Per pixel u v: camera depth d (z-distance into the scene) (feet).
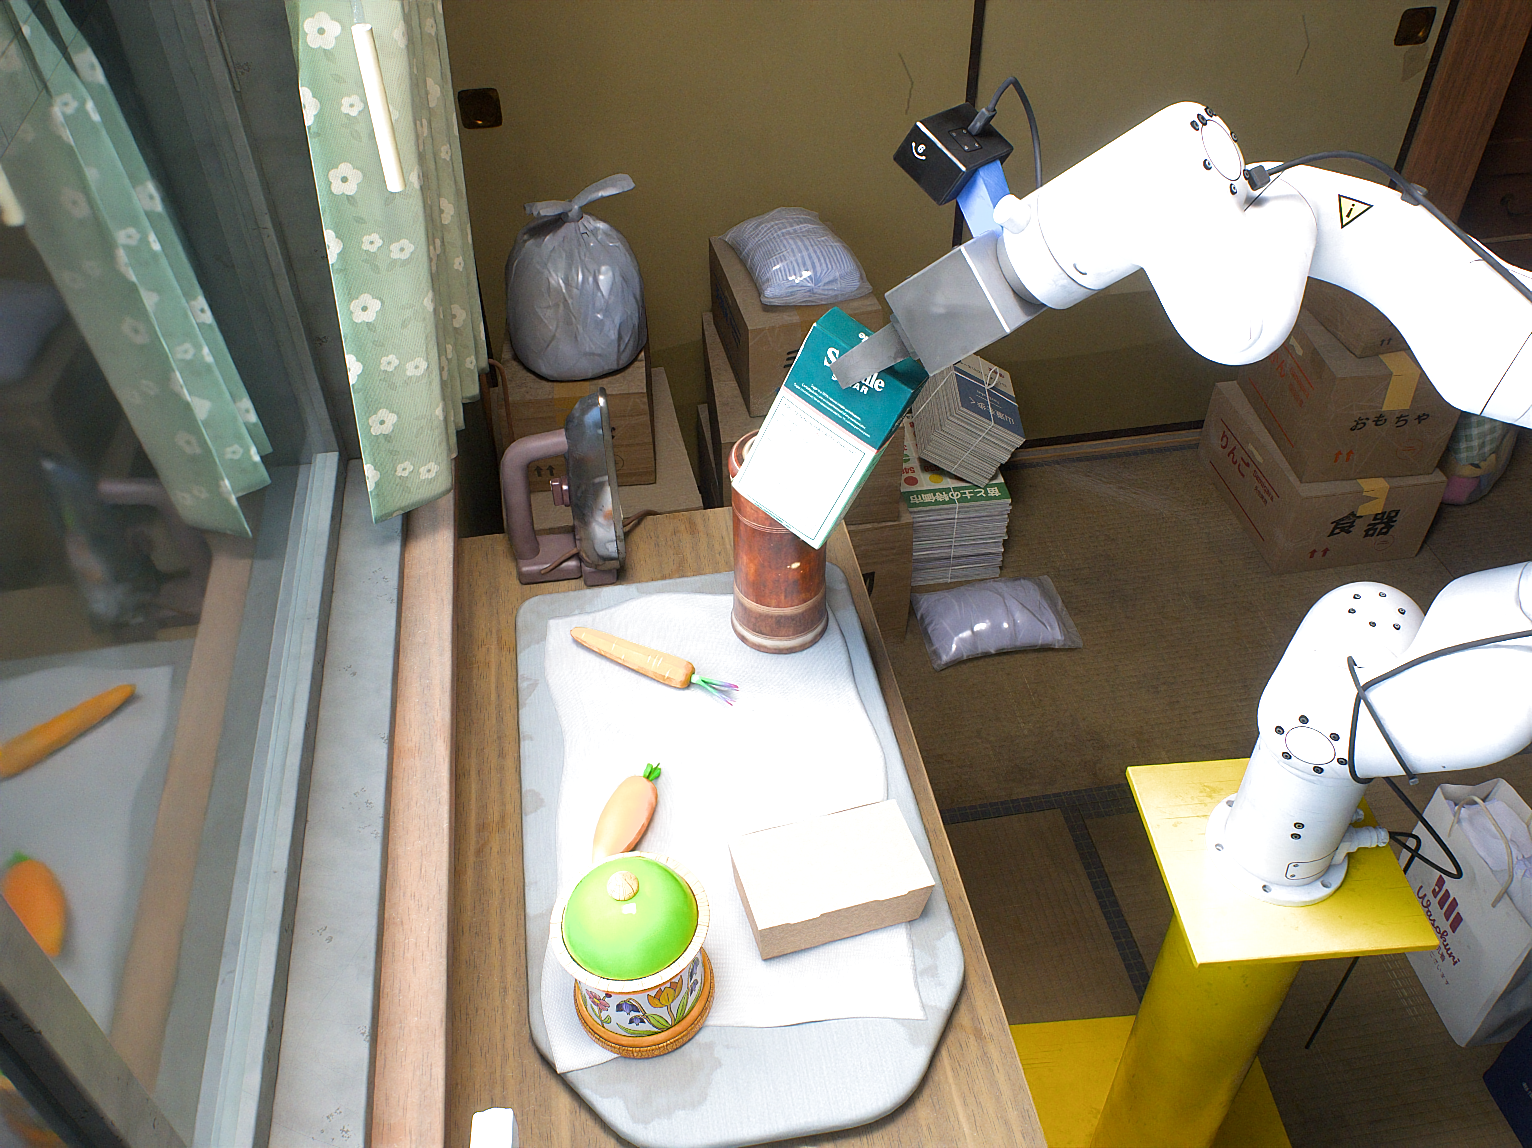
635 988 3.048
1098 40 7.327
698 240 7.655
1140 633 7.911
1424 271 2.578
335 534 4.004
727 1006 3.397
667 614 4.478
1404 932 3.765
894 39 7.041
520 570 4.705
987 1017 3.482
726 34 6.875
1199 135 2.400
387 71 3.166
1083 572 8.320
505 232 7.421
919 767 4.109
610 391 6.064
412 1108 2.782
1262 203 2.552
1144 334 8.769
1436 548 8.439
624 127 7.123
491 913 3.740
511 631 4.582
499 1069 3.394
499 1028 3.479
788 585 4.136
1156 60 7.465
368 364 3.590
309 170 3.683
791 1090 3.234
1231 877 3.880
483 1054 3.426
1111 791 7.035
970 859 6.728
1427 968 6.092
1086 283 2.640
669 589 4.576
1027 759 7.207
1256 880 3.863
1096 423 9.229
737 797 3.898
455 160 3.976
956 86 7.279
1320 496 7.851
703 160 7.326
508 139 7.061
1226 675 7.647
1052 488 8.949
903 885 3.445
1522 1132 5.594
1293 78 7.682
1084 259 2.582
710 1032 3.350
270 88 3.515
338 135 3.194
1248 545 8.487
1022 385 8.890
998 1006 3.505
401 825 3.328
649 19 6.758
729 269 6.882
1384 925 3.783
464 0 6.546
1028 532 8.614
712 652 4.343
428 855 3.259
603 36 6.777
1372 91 7.825
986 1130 3.258
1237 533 8.576
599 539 4.575
